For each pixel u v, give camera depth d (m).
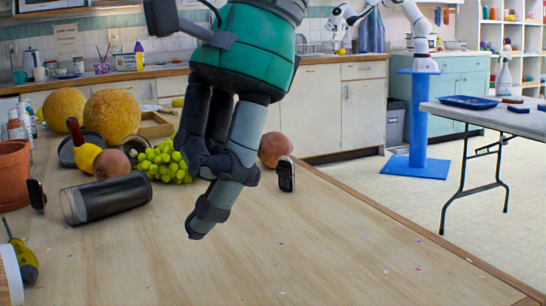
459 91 4.131
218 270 0.523
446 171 3.402
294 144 3.516
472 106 2.081
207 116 0.345
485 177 3.256
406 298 0.447
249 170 0.291
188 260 0.548
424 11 4.436
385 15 4.257
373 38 4.162
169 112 1.551
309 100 3.475
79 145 0.969
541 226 2.377
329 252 0.556
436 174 3.346
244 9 0.292
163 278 0.507
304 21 3.926
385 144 4.168
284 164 0.756
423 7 4.276
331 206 0.701
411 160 3.529
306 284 0.487
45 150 1.130
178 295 0.472
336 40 4.100
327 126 3.597
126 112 1.042
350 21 3.077
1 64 3.011
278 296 0.466
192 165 0.300
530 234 2.297
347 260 0.534
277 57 0.283
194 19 3.538
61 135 1.306
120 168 0.793
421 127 3.417
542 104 2.071
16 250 0.496
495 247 2.200
